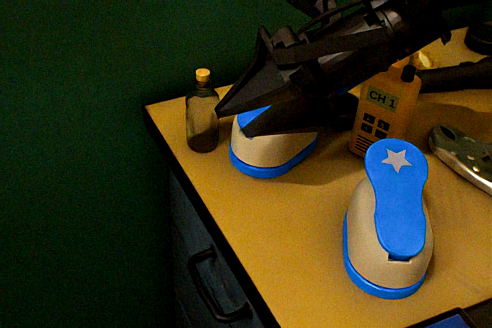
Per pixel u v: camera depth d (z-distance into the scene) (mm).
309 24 501
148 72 734
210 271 772
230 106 499
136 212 885
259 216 605
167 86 762
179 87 772
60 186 783
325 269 557
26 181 751
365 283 534
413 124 739
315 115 547
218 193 627
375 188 535
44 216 803
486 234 603
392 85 603
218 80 796
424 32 470
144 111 738
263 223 598
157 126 709
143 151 814
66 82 688
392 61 490
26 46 637
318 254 571
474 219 618
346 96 746
